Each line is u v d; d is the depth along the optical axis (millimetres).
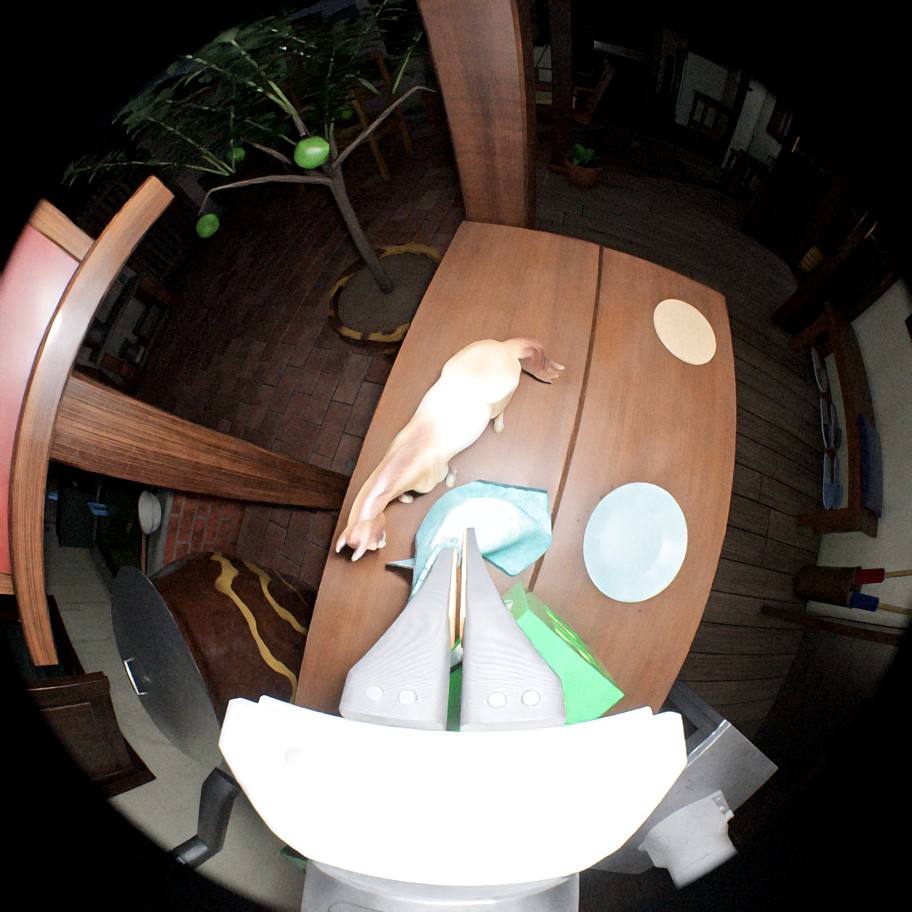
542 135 1600
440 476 233
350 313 958
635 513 284
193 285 1823
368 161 1779
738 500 932
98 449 191
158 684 351
